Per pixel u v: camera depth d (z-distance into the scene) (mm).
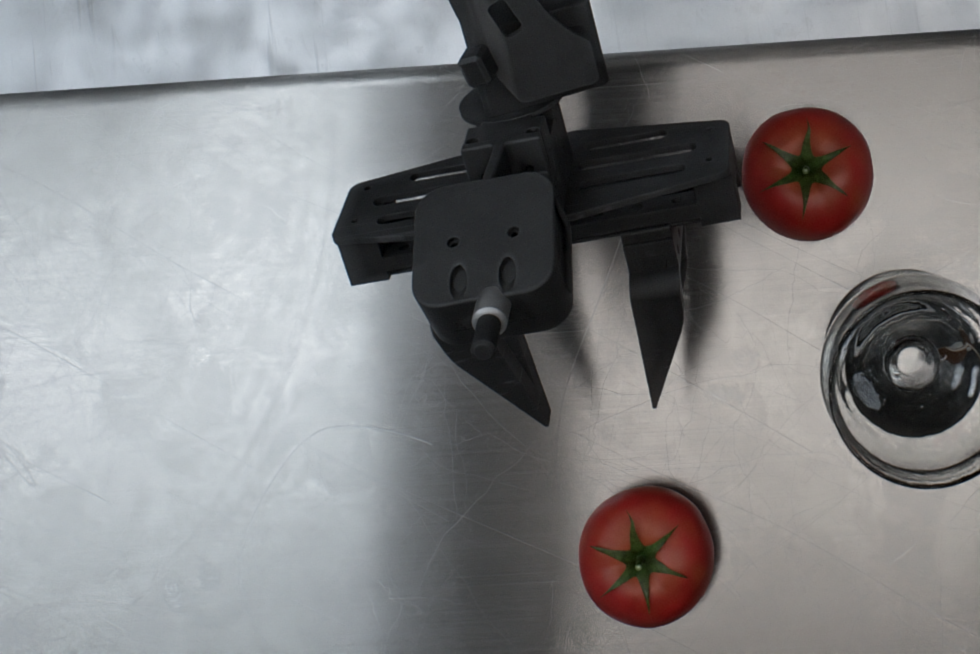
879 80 792
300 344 784
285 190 792
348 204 657
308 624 769
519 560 770
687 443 775
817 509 770
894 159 788
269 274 788
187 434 780
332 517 774
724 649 763
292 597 770
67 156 796
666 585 724
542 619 767
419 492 775
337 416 779
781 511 770
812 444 773
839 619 764
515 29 615
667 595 724
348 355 783
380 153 793
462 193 568
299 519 774
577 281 784
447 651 766
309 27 984
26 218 793
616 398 778
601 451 775
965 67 792
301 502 775
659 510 732
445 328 551
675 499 740
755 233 785
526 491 774
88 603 772
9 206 794
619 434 776
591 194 630
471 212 563
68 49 985
